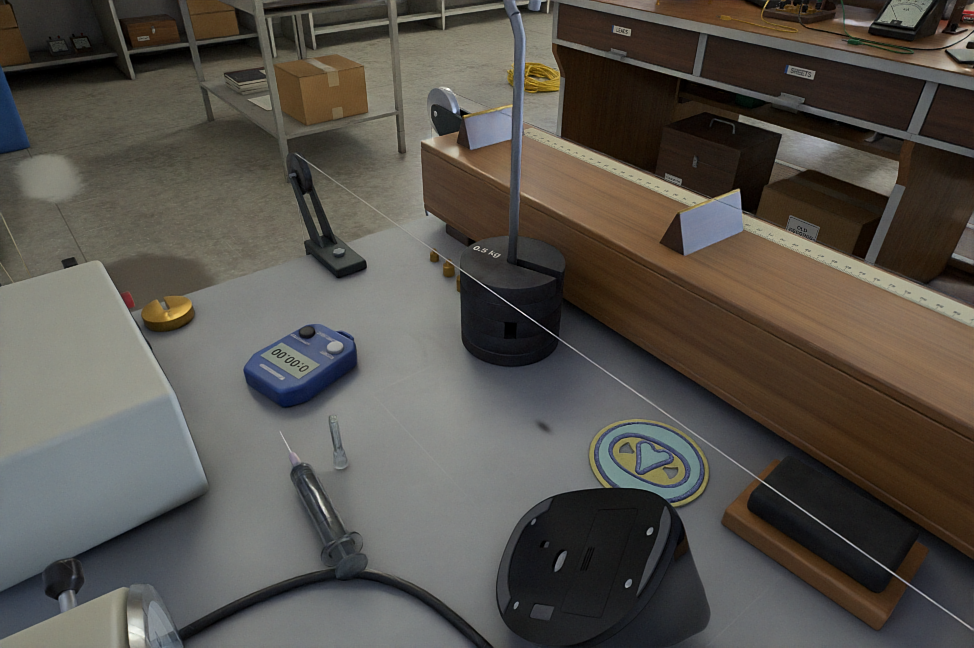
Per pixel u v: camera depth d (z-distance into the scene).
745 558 0.364
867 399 0.365
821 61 1.397
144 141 3.142
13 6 3.949
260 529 0.379
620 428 0.443
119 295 0.425
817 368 0.383
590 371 0.496
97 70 4.188
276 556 0.365
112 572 0.356
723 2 1.768
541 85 3.804
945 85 1.234
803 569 0.349
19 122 2.997
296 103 2.730
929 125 1.278
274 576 0.354
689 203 0.534
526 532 0.349
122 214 2.500
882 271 0.447
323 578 0.349
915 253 1.671
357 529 0.379
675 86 2.444
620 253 0.482
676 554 0.270
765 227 0.500
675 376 0.492
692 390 0.479
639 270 0.472
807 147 3.090
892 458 0.365
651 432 0.440
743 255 0.465
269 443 0.435
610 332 0.537
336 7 2.567
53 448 0.319
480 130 0.635
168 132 3.246
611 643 0.267
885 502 0.379
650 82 2.346
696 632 0.308
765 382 0.417
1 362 0.365
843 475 0.395
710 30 1.555
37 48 4.114
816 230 1.904
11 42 3.784
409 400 0.469
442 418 0.454
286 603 0.342
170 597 0.344
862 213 1.845
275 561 0.362
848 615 0.337
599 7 1.793
